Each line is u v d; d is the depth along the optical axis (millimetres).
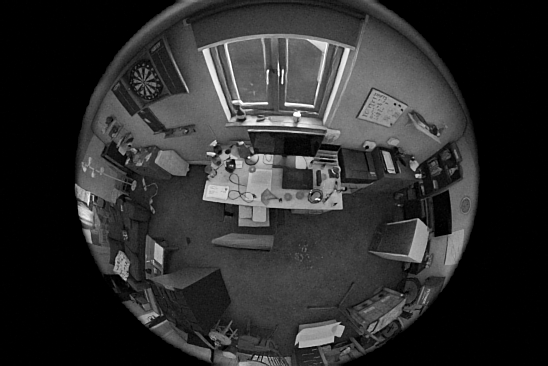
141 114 802
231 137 1369
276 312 1139
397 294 700
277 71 727
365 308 844
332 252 1518
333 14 215
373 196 1813
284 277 1400
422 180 1350
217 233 1639
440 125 527
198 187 1910
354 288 1227
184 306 505
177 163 1668
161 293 508
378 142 1178
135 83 383
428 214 982
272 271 1439
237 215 1303
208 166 1085
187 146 1537
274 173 1189
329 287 1292
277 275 1414
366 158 1239
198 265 1415
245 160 1222
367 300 1015
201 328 396
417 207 1269
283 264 1480
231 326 943
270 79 830
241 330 916
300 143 952
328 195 1103
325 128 1097
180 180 1959
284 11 249
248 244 757
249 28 353
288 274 1418
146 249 1079
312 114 1115
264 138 925
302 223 1702
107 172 1245
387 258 1247
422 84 342
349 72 552
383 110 759
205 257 1480
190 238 1580
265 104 1092
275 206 1074
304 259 1501
